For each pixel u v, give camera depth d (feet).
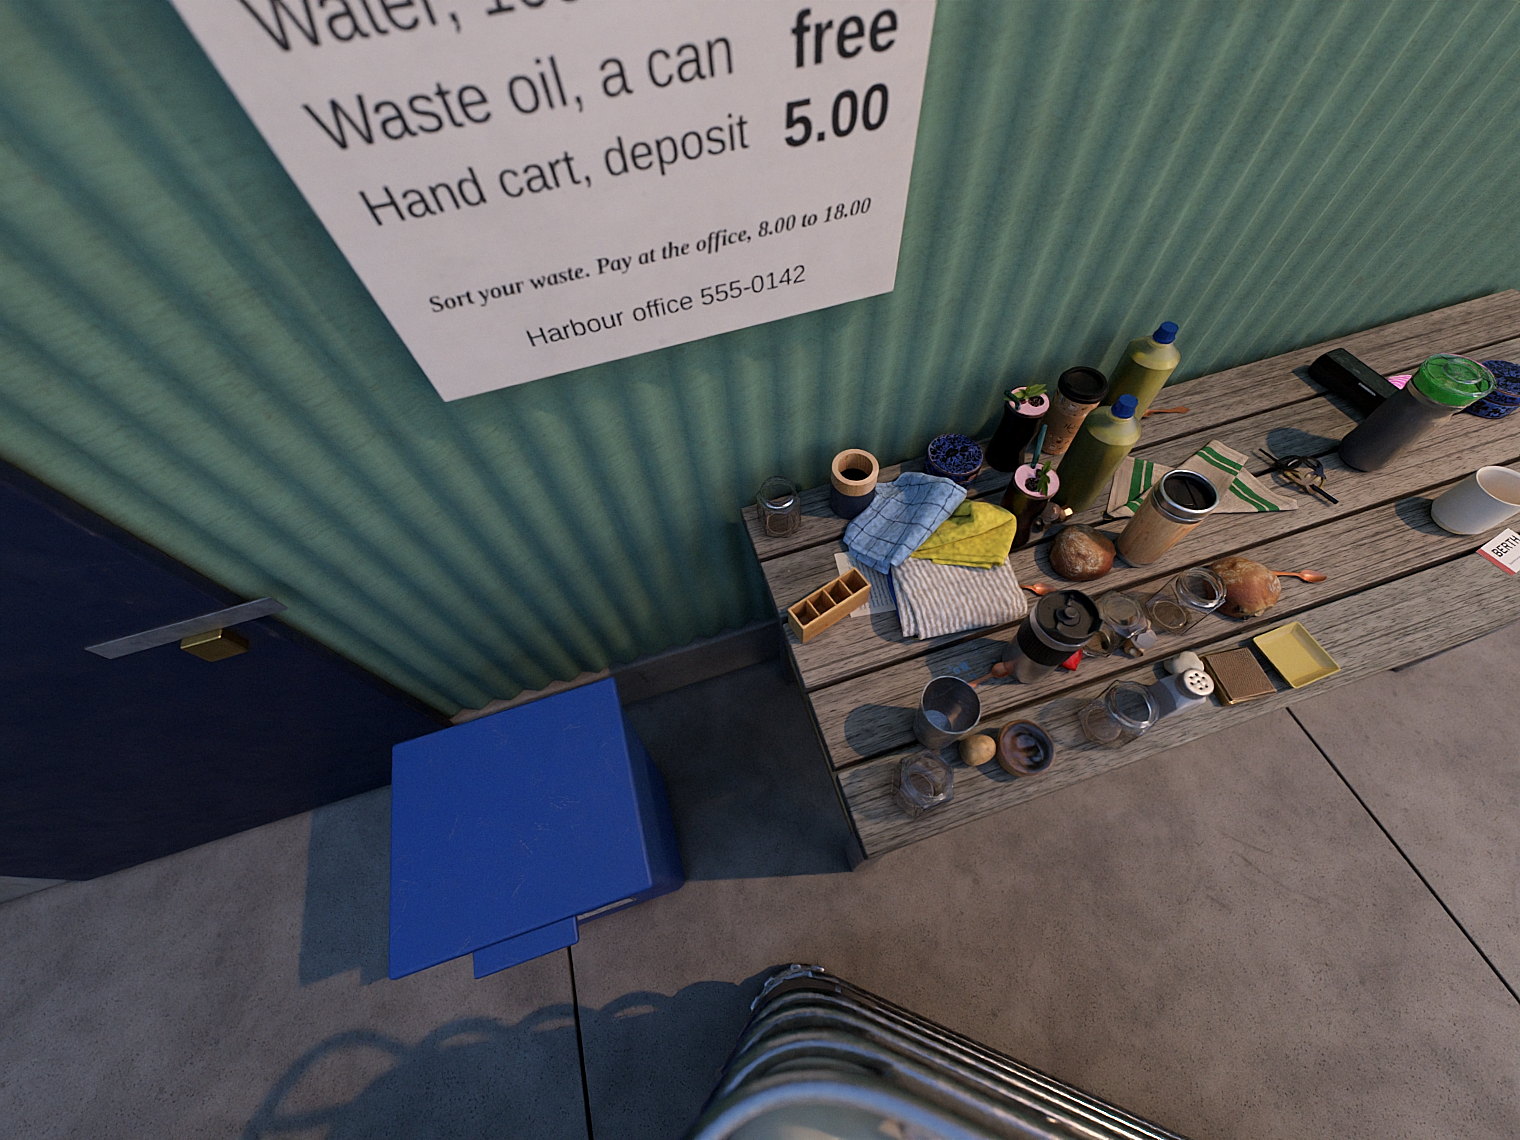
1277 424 3.855
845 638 3.237
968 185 2.483
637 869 3.170
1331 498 3.491
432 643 4.021
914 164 2.333
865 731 2.974
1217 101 2.540
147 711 3.484
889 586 3.361
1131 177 2.729
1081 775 2.819
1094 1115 2.832
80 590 2.638
